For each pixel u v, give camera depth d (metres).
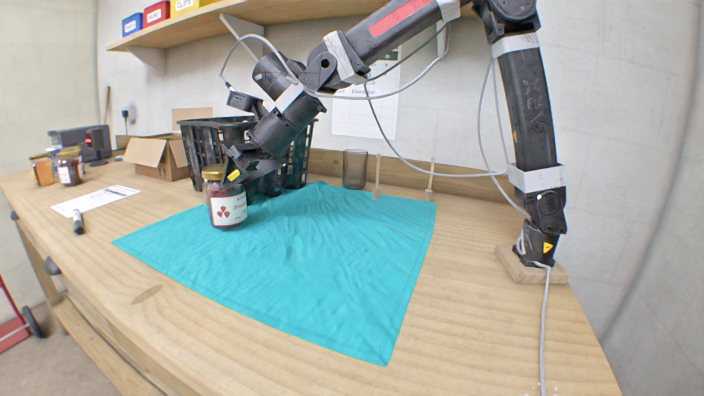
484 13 0.302
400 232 0.499
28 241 0.810
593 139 0.616
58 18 0.958
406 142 0.813
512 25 0.282
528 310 0.298
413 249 0.441
